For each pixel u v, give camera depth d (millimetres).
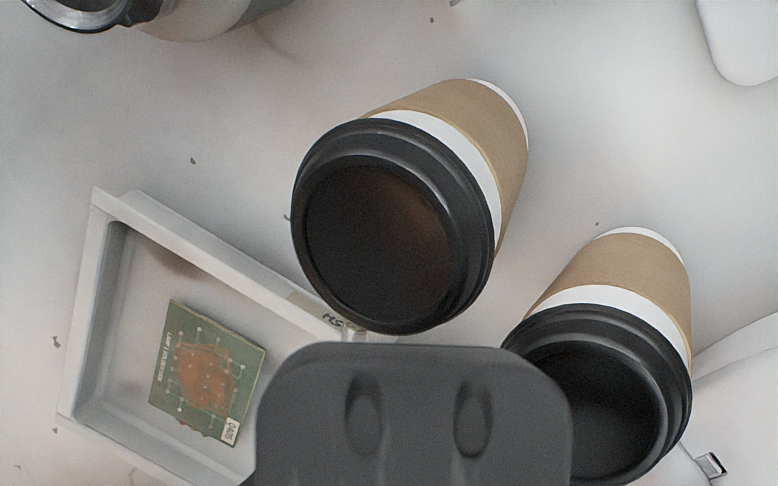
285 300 388
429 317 270
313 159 259
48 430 519
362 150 248
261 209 392
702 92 315
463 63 332
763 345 335
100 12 254
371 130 252
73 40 373
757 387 326
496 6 318
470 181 255
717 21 291
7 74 392
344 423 126
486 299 386
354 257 270
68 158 407
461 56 331
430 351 141
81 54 376
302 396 124
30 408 512
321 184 260
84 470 532
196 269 417
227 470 491
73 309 427
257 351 424
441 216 250
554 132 336
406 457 128
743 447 342
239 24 299
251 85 361
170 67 367
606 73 320
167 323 430
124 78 376
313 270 275
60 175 413
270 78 357
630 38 311
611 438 281
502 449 130
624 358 262
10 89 395
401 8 328
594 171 340
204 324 424
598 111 328
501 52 326
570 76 324
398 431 127
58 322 467
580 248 360
